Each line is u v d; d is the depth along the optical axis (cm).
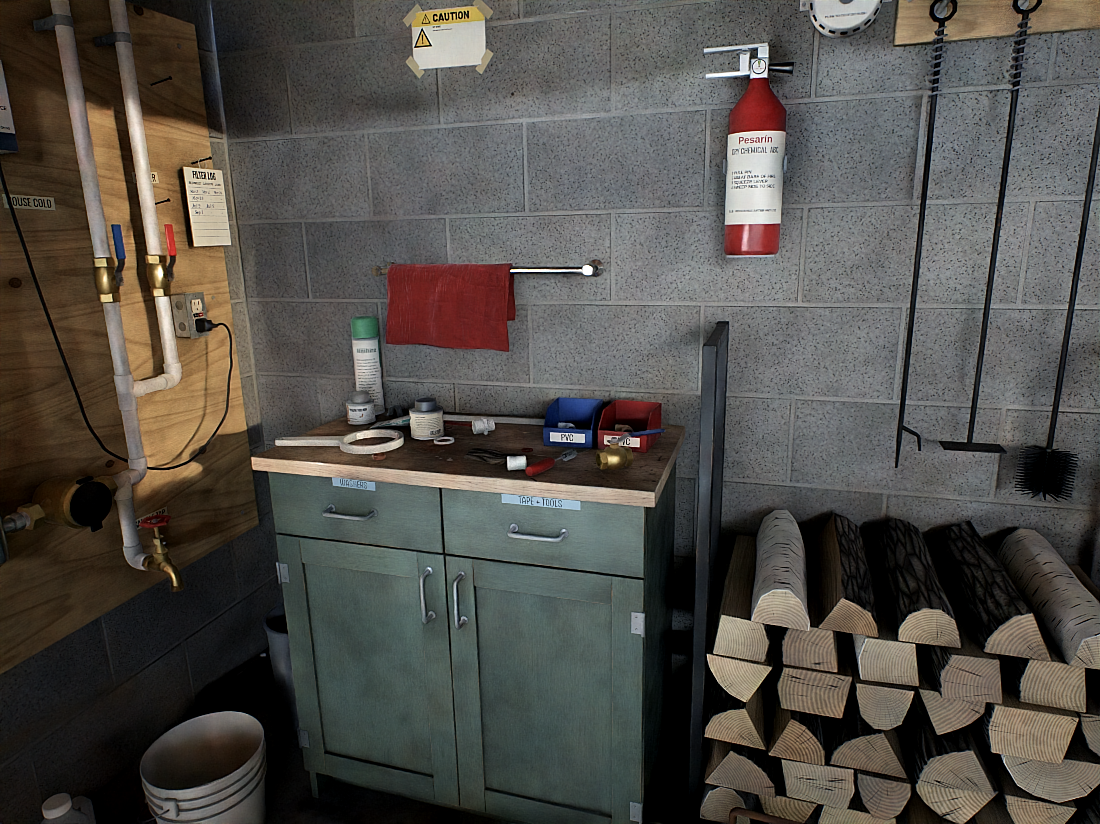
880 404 152.8
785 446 161.0
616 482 130.4
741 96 146.7
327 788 177.3
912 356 148.7
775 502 164.7
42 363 139.5
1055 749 115.8
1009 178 136.3
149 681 170.9
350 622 156.8
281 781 180.0
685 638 179.8
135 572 162.8
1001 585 124.3
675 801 170.9
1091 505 145.3
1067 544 148.5
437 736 156.1
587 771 147.3
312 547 153.9
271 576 212.2
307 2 169.6
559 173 161.5
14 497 135.6
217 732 169.6
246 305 196.1
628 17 149.5
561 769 149.2
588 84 155.0
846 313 150.5
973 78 134.2
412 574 147.7
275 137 181.1
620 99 153.8
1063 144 132.5
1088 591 124.9
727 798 137.7
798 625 124.8
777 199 139.7
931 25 132.4
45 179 138.1
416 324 171.8
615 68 152.6
